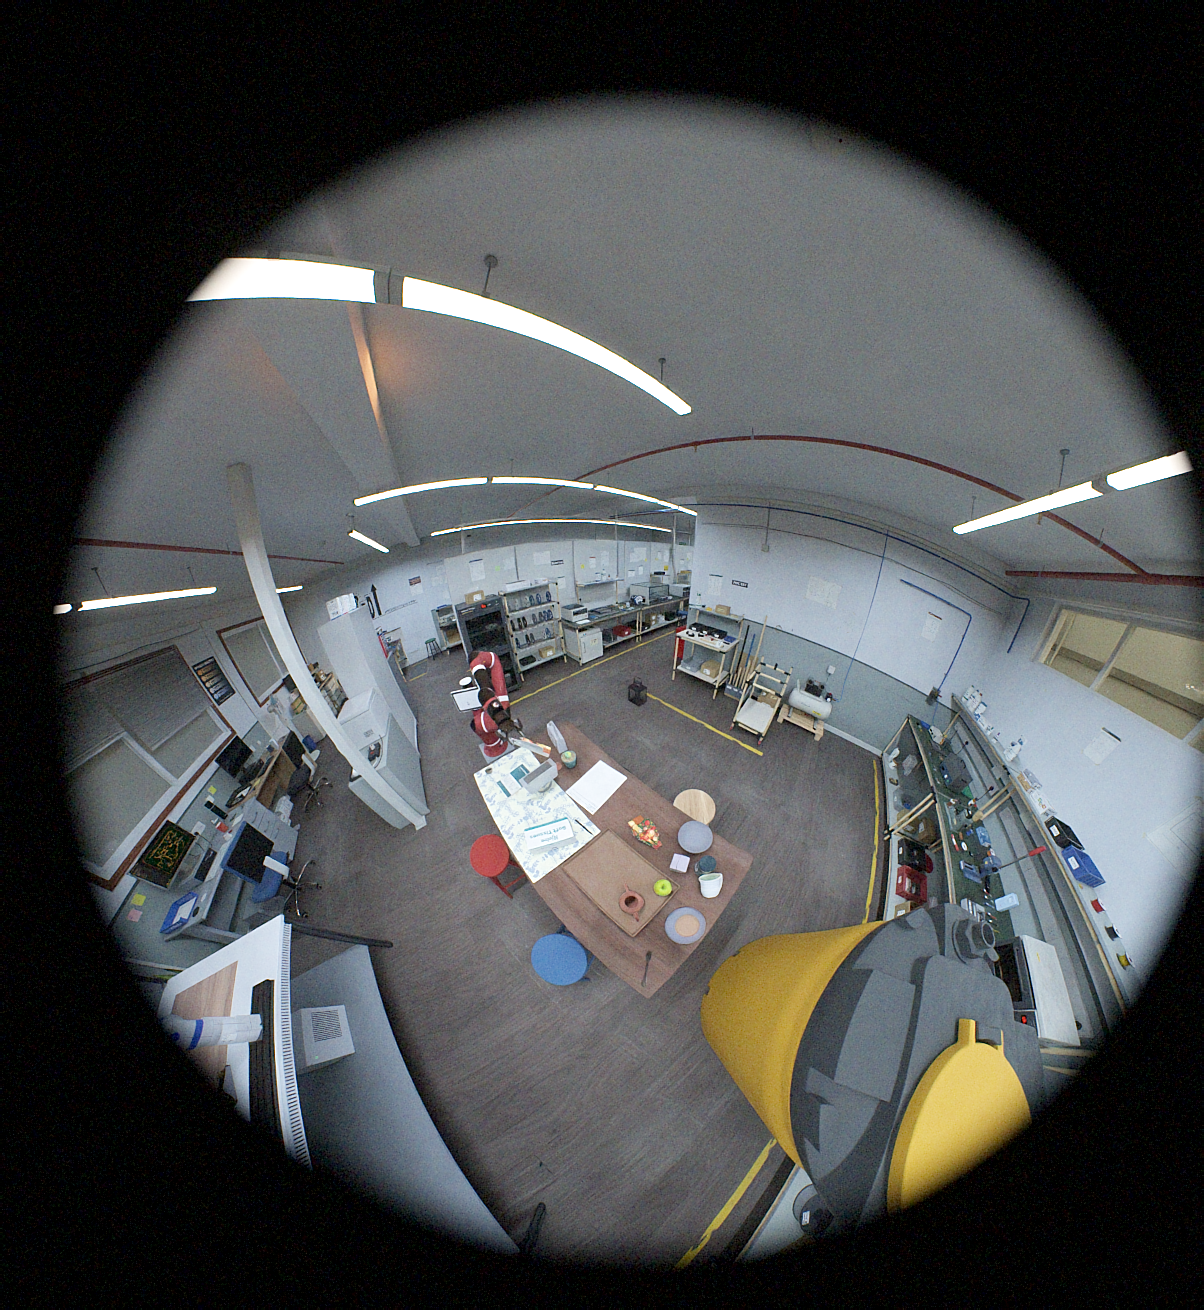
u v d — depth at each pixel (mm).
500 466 1329
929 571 967
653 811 1060
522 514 3823
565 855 824
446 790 1622
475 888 961
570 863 794
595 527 6443
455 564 2173
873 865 921
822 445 697
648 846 896
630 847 872
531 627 3194
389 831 1025
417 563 3180
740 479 1838
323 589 1490
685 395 612
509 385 394
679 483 2352
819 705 2283
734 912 975
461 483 1070
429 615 3898
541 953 526
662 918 601
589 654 3888
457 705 1184
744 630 2960
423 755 1903
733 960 625
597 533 6638
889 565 1316
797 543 1994
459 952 501
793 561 2127
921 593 1129
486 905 879
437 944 475
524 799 1050
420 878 835
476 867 843
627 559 4470
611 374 458
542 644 3797
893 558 1248
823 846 1257
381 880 631
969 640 768
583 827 951
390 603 2990
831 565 1825
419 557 3153
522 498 2620
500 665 1339
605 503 3503
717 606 2860
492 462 1197
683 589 5410
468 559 2285
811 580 2070
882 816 1283
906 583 1234
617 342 259
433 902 728
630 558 4517
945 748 988
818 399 344
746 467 1478
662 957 452
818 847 1263
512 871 1167
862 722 2110
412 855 961
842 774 1870
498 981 430
